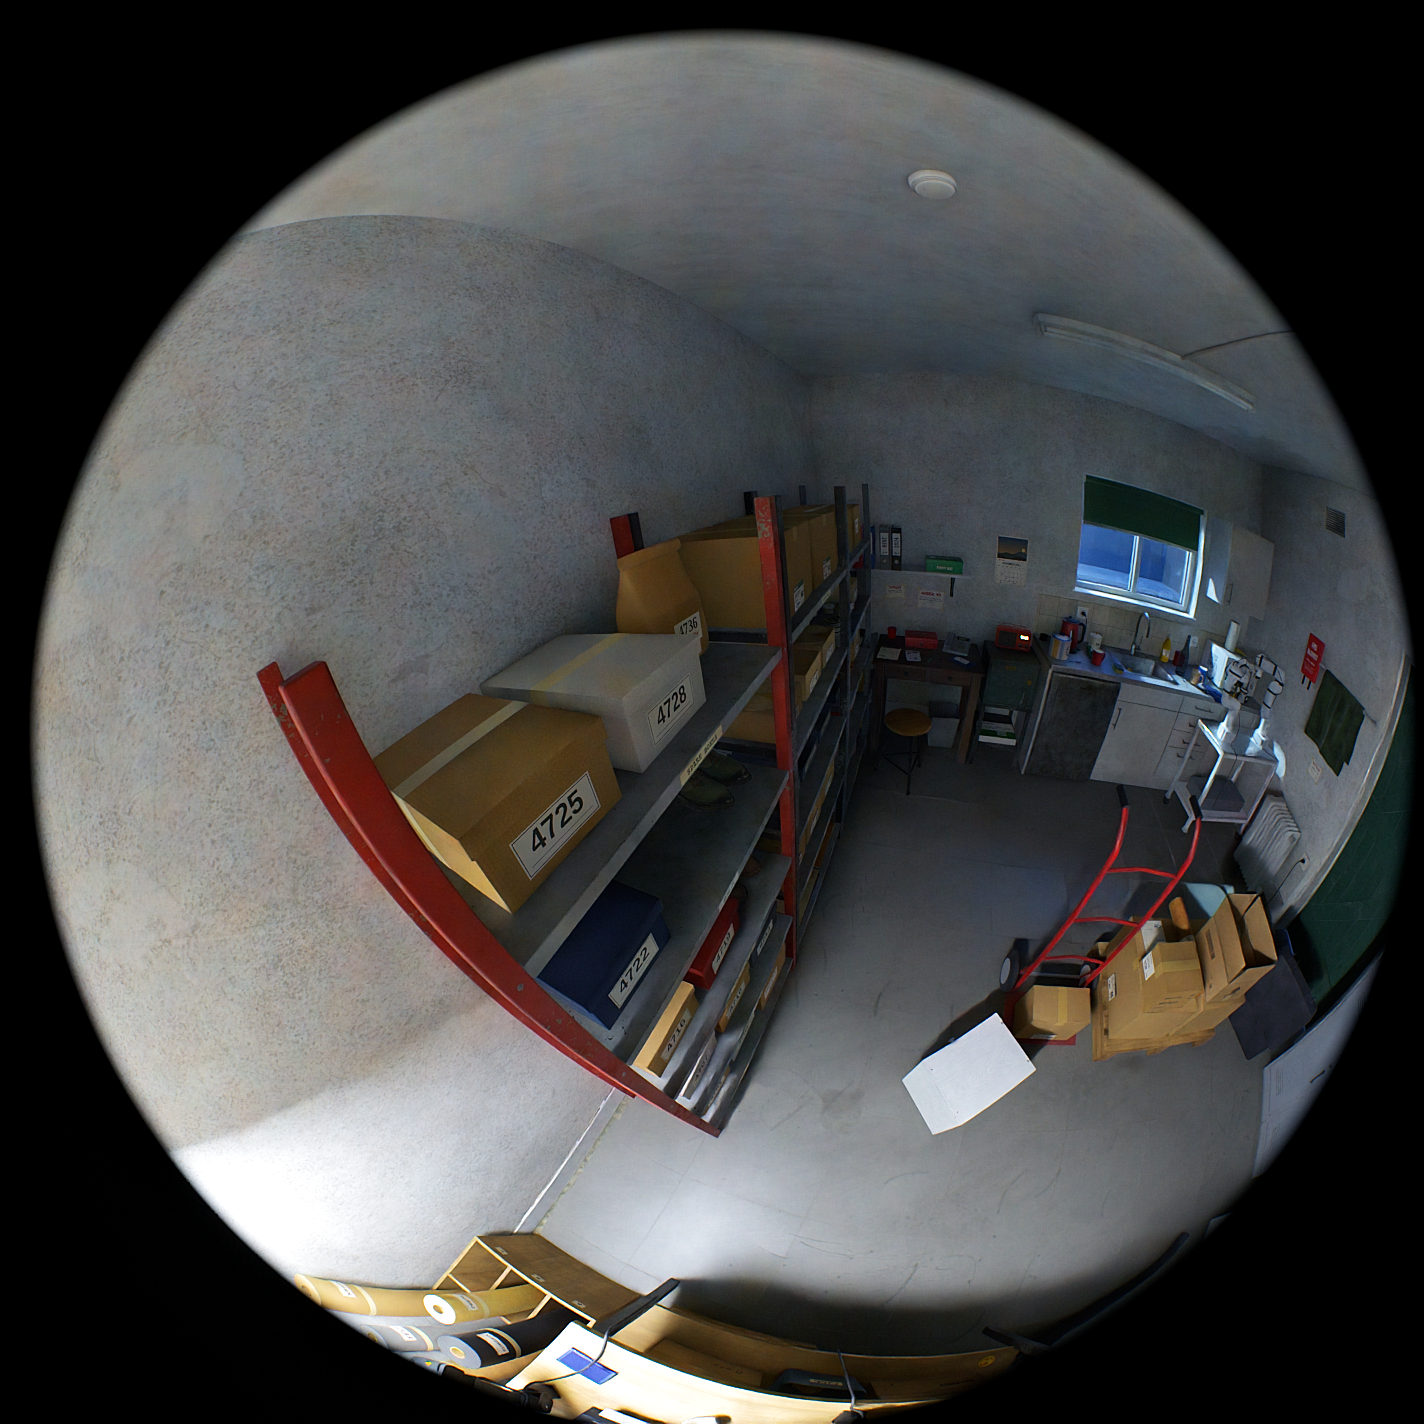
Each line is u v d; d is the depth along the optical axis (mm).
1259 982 516
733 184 380
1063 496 2006
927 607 2927
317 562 403
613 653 707
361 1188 292
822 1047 1469
